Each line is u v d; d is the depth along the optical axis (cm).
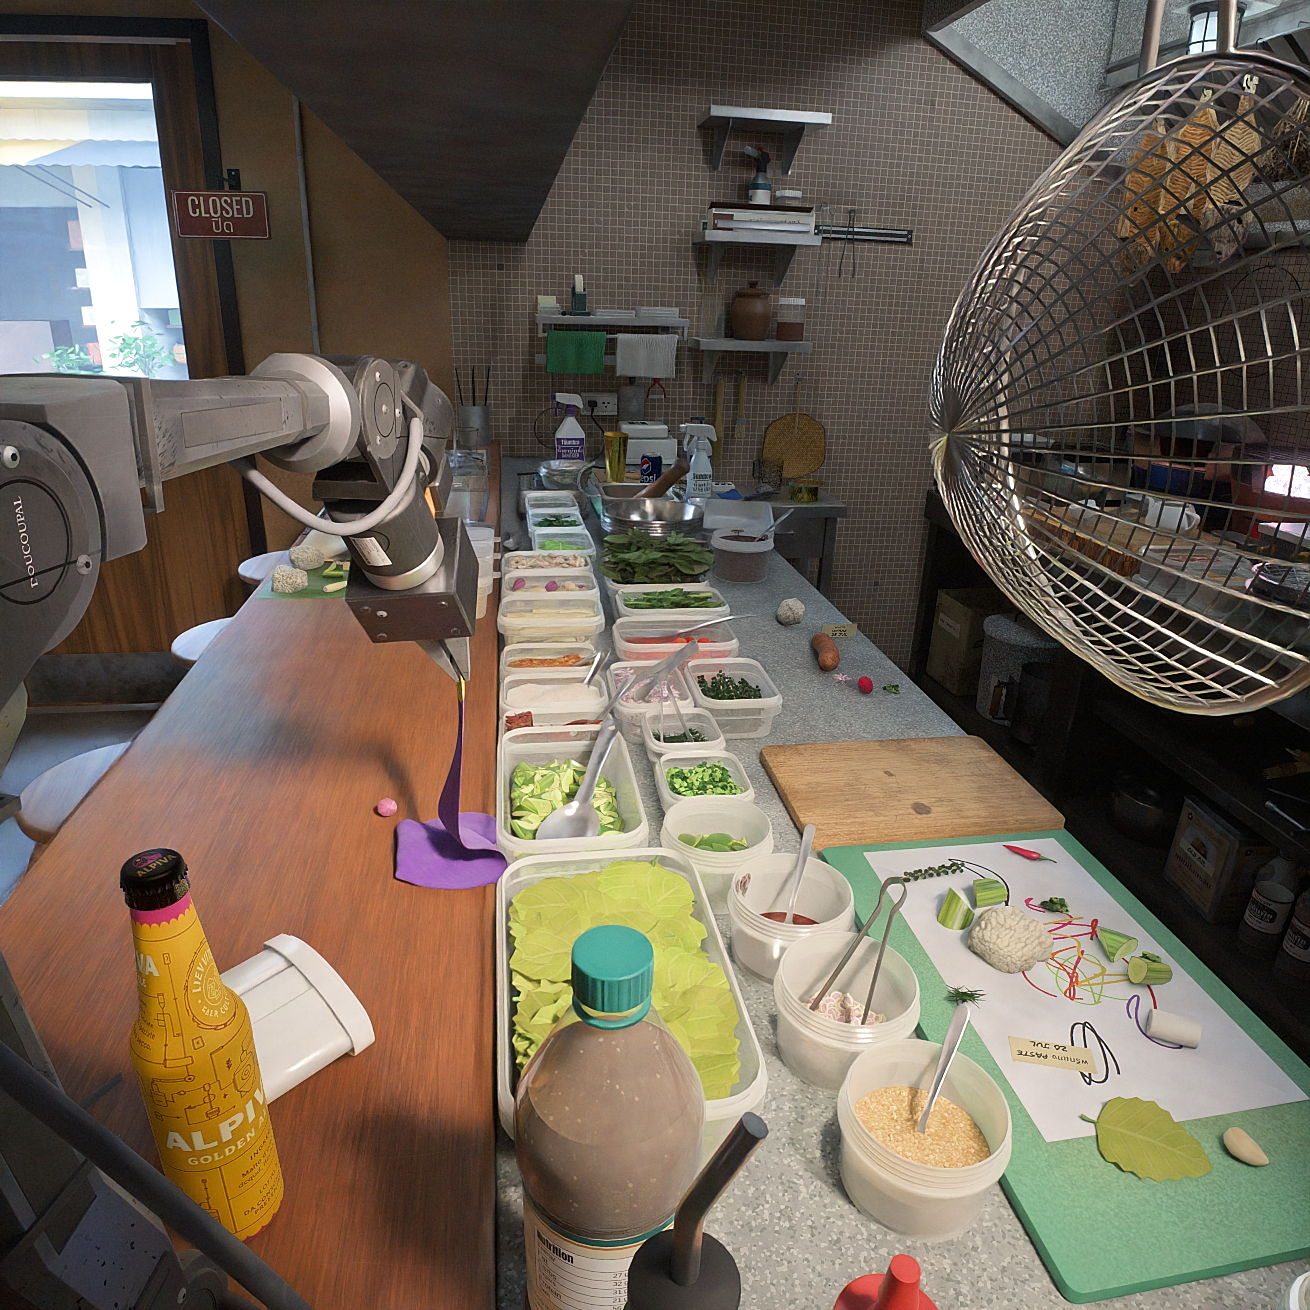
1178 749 223.5
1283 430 275.3
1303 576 191.7
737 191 282.8
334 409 41.7
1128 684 21.8
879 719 120.0
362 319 280.0
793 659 139.2
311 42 56.6
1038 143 290.8
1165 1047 65.4
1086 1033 66.7
